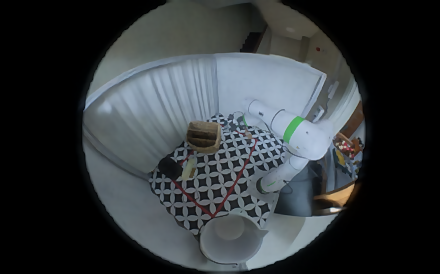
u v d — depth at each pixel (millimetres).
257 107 433
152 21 346
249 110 489
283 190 1180
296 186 1180
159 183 628
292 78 559
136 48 451
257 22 1691
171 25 570
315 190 1011
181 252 154
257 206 517
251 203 540
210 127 884
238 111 1167
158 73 464
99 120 212
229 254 184
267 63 596
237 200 565
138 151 542
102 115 227
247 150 897
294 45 1684
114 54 267
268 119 366
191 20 701
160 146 742
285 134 283
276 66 572
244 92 926
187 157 843
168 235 233
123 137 402
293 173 455
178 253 137
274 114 336
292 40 1593
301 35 1056
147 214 275
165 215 391
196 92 866
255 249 170
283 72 572
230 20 1210
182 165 778
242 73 791
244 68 743
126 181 346
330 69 501
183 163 794
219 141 873
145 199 377
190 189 623
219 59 799
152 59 700
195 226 414
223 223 428
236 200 565
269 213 465
